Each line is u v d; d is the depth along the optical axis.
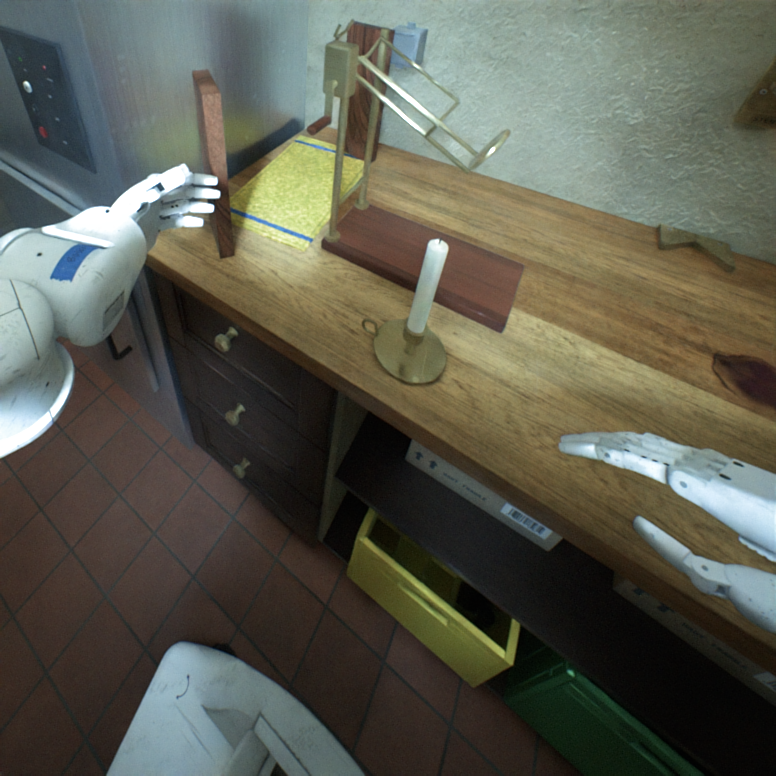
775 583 0.236
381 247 0.722
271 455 0.905
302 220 0.810
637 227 0.804
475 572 0.702
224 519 1.146
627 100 0.745
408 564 0.919
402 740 0.845
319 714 0.872
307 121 1.200
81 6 0.576
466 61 0.874
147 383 1.136
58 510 1.161
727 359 0.571
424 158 1.017
